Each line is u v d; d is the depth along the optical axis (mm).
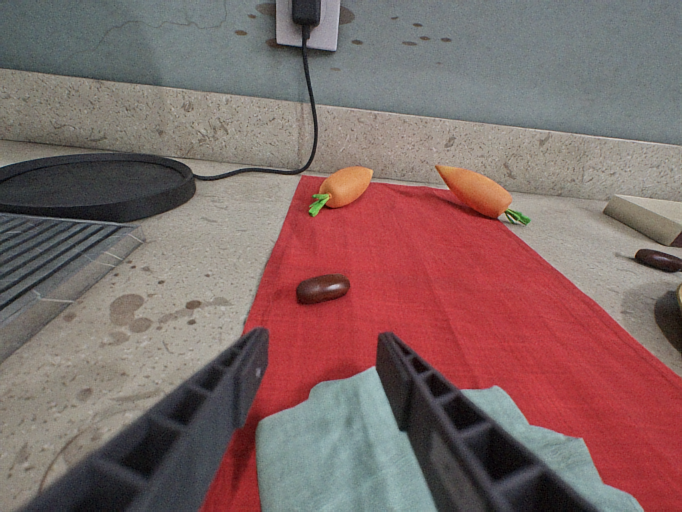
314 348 168
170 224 280
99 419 125
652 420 149
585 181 493
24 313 151
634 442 136
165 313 182
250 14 383
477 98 436
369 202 384
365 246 278
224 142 461
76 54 409
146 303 187
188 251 244
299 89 431
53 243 210
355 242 282
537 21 385
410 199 411
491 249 299
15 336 148
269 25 389
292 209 337
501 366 171
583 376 166
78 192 284
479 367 168
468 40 397
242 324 180
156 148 467
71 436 119
